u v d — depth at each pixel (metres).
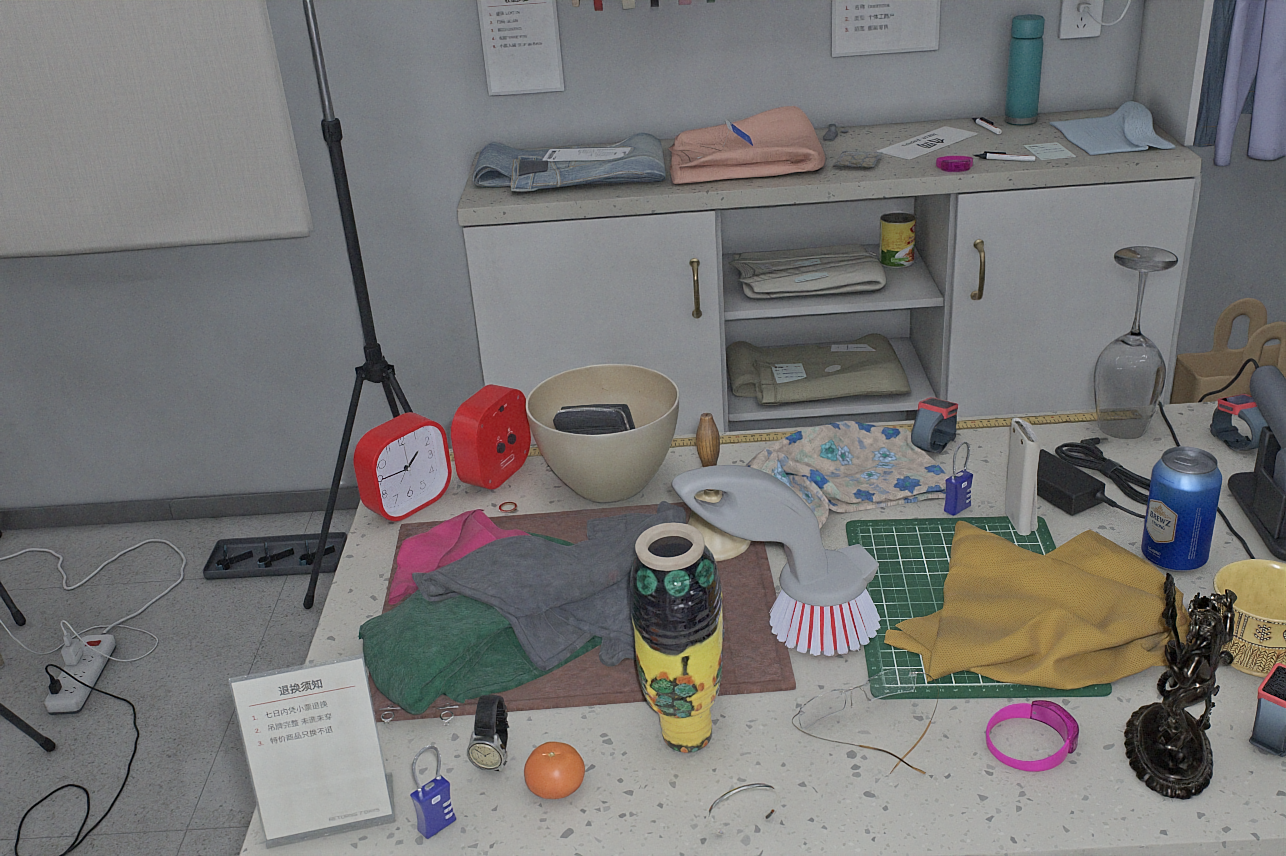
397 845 1.081
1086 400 2.719
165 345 3.064
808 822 1.071
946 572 1.358
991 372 2.686
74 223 2.585
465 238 2.538
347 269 2.973
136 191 2.552
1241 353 2.884
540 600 1.284
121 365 3.089
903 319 3.019
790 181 2.516
